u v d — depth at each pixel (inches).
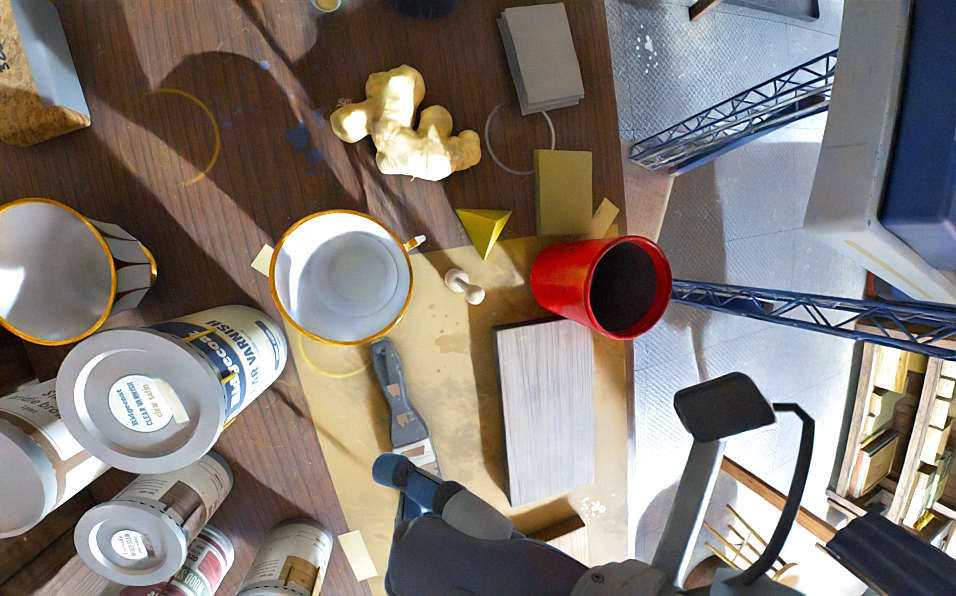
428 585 3.88
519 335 10.80
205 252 8.79
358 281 9.58
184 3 7.60
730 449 66.01
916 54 6.91
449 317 10.84
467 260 10.68
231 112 8.38
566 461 12.20
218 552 9.65
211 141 8.37
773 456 71.11
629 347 12.89
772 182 56.69
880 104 7.38
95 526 6.55
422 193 9.99
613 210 11.68
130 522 6.84
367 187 9.58
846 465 76.48
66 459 5.91
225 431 9.69
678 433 60.77
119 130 7.74
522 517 13.03
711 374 60.36
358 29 8.78
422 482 5.45
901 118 7.29
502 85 10.02
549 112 10.53
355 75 8.98
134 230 8.24
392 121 8.21
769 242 58.82
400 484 5.55
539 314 11.64
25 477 5.28
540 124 10.53
